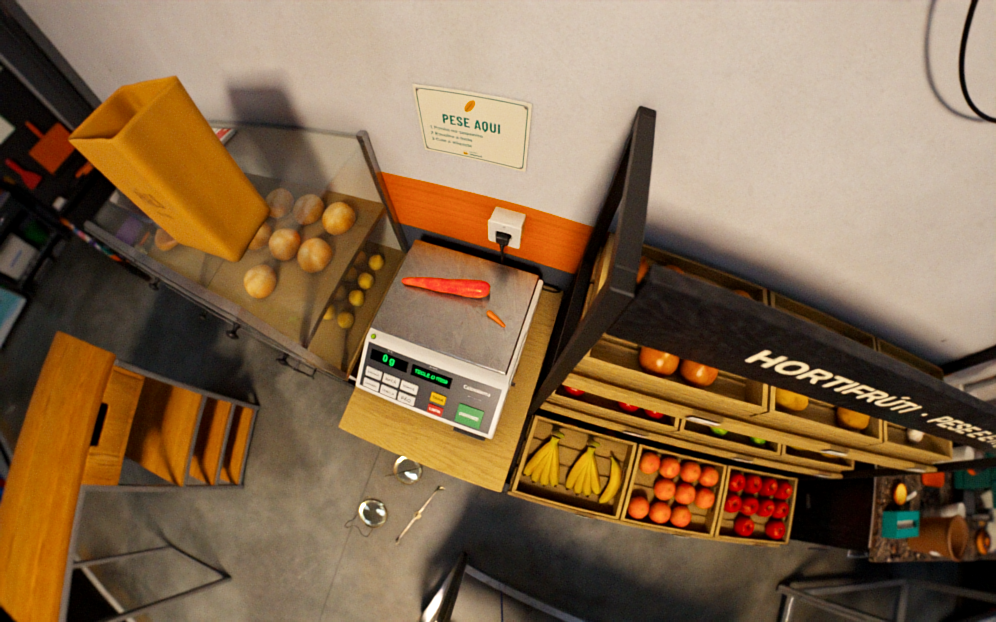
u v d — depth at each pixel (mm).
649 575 1333
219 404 1339
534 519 1456
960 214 284
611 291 292
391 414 797
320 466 1494
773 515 979
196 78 554
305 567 1262
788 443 571
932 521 558
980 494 634
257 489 1401
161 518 1224
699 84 360
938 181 275
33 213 1548
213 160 382
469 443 779
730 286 660
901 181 313
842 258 487
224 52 479
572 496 1054
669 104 403
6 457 1072
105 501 1176
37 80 656
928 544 529
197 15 394
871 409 315
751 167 432
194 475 1173
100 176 1259
